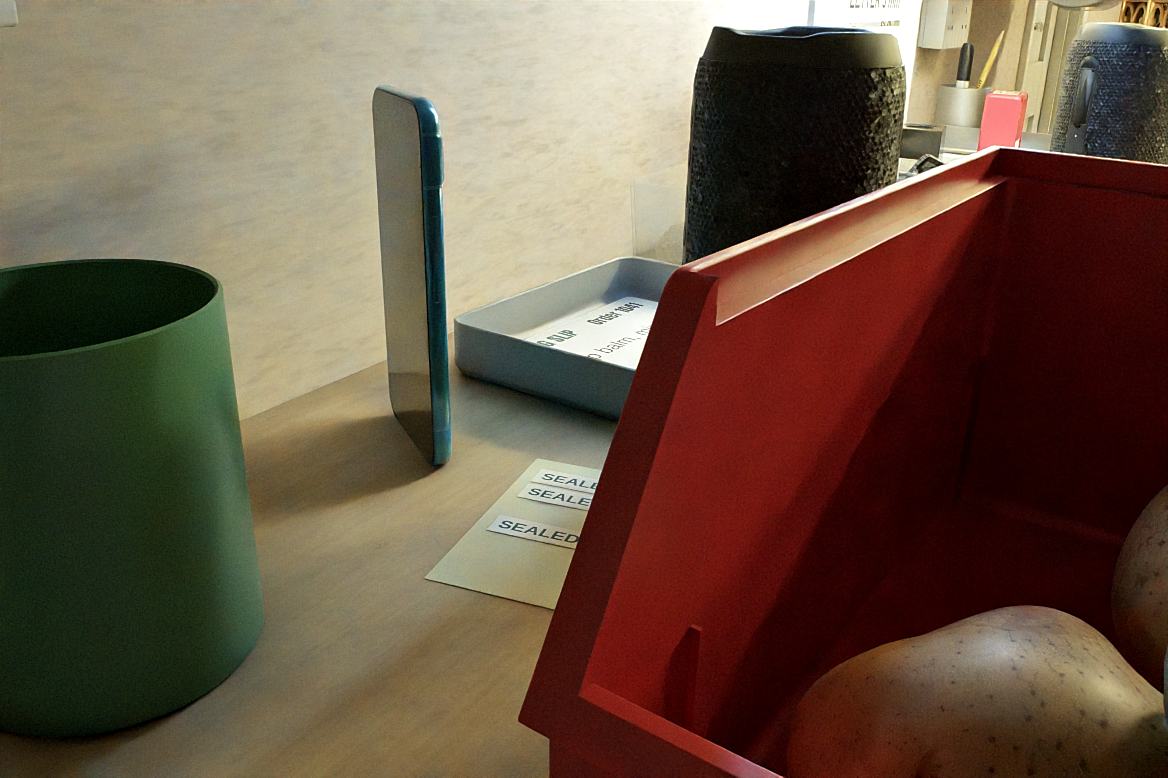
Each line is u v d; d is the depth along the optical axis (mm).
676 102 754
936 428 328
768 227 340
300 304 474
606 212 701
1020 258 339
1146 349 323
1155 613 243
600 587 172
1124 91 605
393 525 368
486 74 554
